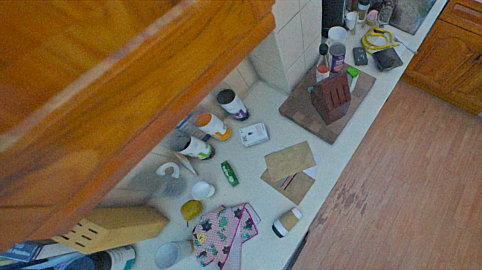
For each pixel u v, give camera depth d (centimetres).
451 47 134.3
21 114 14.3
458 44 130.2
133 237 51.2
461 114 179.0
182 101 26.3
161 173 56.3
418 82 182.8
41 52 13.3
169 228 60.7
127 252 55.7
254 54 64.7
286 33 52.3
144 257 57.8
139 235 52.7
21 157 15.0
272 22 33.1
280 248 58.9
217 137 67.1
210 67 27.4
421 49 147.7
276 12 44.6
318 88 54.7
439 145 168.0
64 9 13.1
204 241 56.1
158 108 22.4
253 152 69.7
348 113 71.0
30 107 14.5
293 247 59.0
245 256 58.1
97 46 15.8
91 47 15.5
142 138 24.3
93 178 22.0
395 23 92.5
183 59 21.8
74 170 18.5
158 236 59.8
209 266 57.1
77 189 20.9
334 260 136.6
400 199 151.6
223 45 25.4
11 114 13.9
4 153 14.2
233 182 64.5
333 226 144.4
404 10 95.8
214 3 21.4
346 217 146.7
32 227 18.1
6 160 14.4
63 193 18.8
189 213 57.3
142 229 52.5
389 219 146.4
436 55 145.2
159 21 18.4
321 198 64.2
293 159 68.6
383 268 135.0
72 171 18.4
